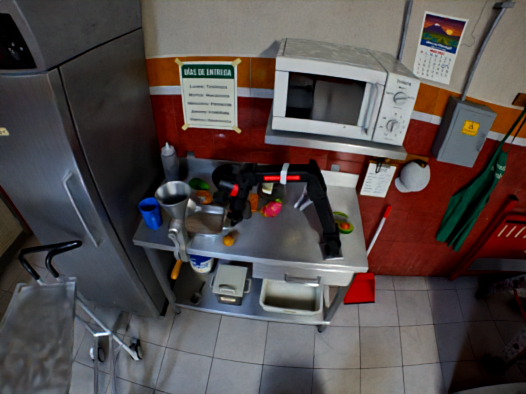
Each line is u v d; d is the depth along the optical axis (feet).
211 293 5.873
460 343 5.327
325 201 3.307
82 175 2.857
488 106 3.596
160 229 4.245
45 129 2.412
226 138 4.825
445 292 6.495
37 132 2.448
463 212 5.059
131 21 3.129
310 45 2.952
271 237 4.222
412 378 4.847
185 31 3.616
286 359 5.413
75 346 5.065
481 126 3.563
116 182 3.650
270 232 4.293
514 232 5.117
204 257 5.869
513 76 3.223
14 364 2.370
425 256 6.362
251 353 5.503
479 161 4.332
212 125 4.669
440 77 3.514
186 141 4.951
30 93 2.116
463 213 5.134
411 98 2.525
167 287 5.214
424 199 5.161
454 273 6.556
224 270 5.671
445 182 4.804
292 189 5.040
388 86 2.493
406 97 2.511
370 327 5.931
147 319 5.910
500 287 5.435
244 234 4.247
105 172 3.341
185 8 3.360
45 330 2.690
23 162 2.796
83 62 2.442
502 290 5.324
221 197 3.541
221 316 6.145
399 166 4.746
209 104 4.406
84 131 2.762
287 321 5.538
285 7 3.262
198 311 6.194
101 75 2.844
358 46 3.499
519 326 5.533
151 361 5.149
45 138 2.497
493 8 2.743
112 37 2.831
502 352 4.671
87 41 2.400
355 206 4.770
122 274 4.258
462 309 6.034
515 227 4.989
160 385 4.759
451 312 6.011
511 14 2.760
